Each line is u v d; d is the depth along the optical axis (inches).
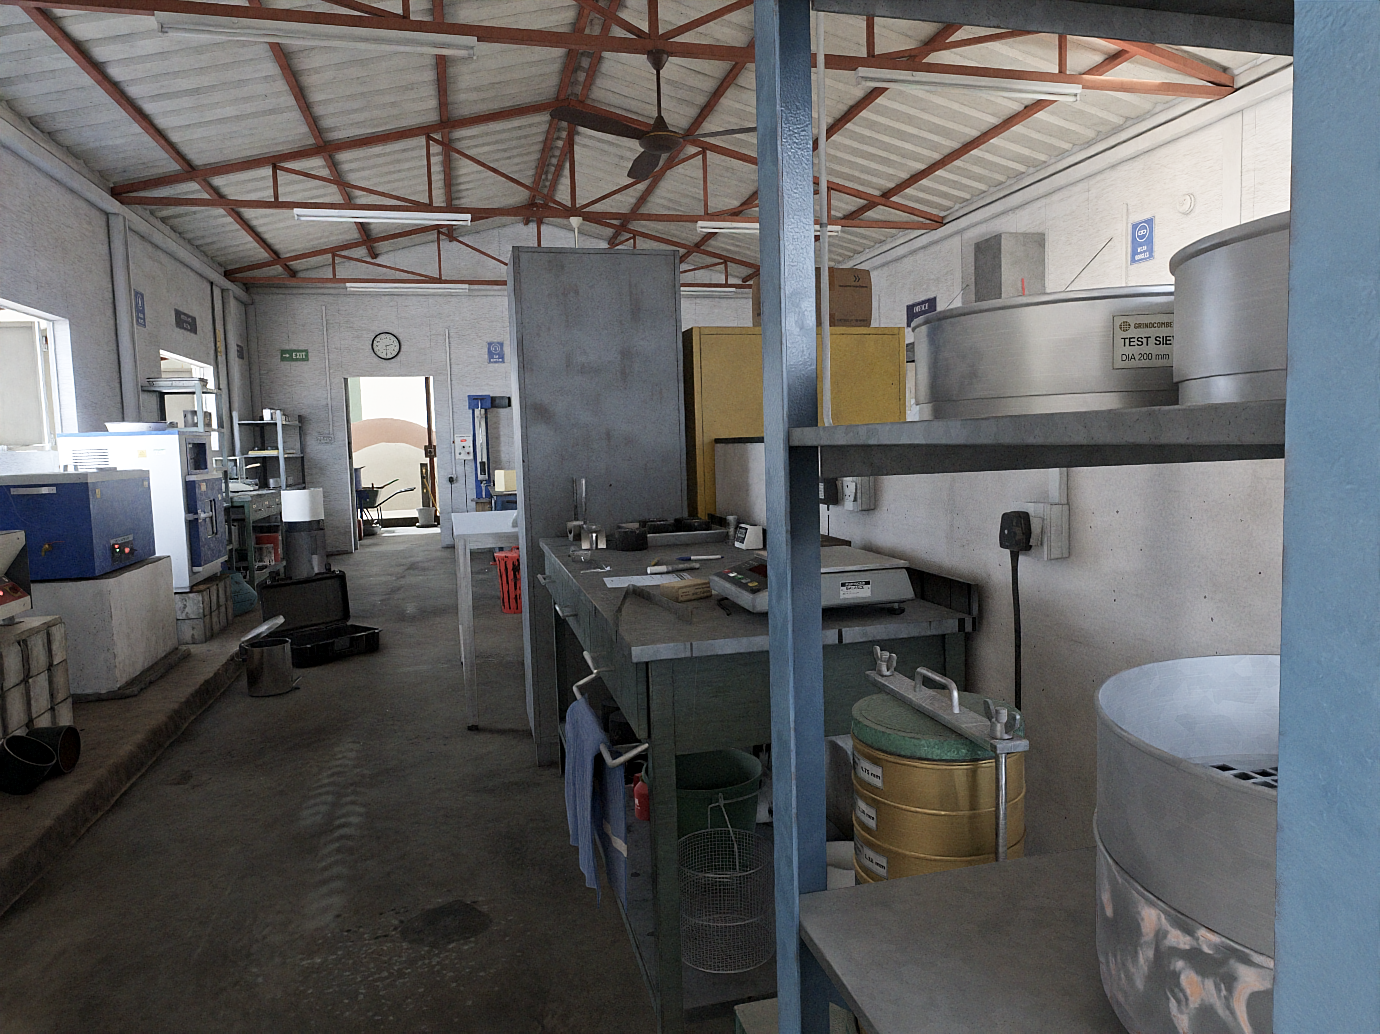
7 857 96.96
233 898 94.43
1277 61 178.22
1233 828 16.28
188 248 308.75
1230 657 24.80
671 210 363.42
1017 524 55.56
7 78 179.69
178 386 252.72
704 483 133.26
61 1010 76.13
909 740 39.49
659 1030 61.66
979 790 39.17
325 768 132.35
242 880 98.36
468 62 229.79
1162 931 17.91
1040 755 58.84
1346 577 8.48
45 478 153.09
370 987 78.04
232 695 174.03
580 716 71.07
